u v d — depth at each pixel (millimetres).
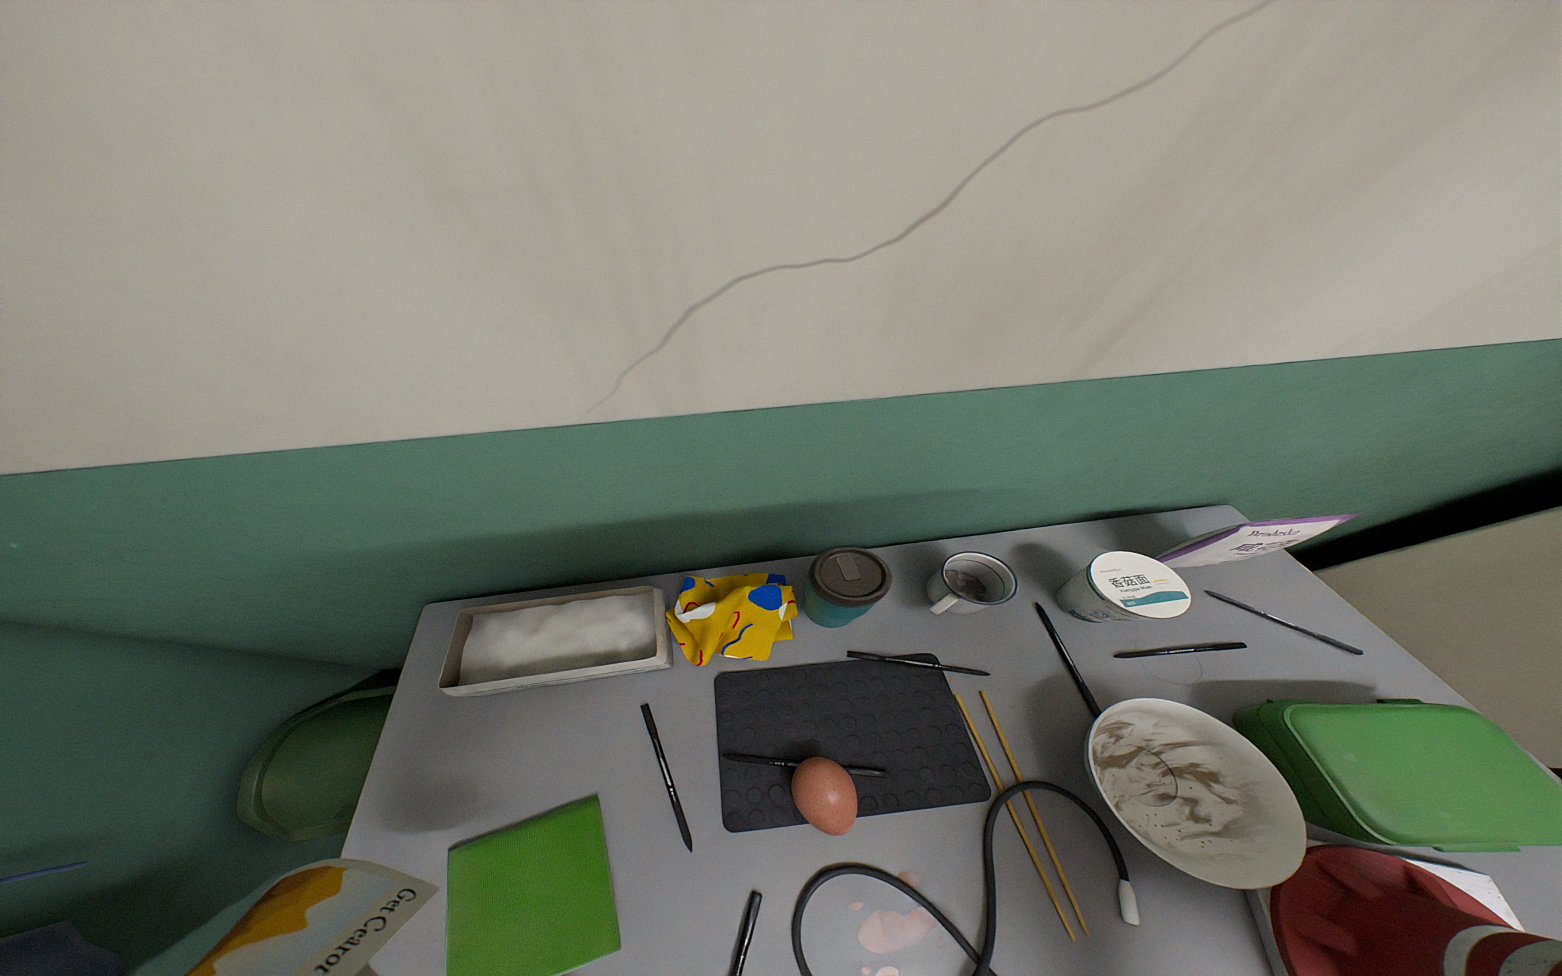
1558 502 1162
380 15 133
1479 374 447
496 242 197
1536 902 394
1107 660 537
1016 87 173
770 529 543
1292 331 340
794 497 472
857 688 510
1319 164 221
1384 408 487
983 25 155
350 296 209
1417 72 189
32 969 395
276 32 134
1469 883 391
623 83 155
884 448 407
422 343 238
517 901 386
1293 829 377
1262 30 168
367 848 414
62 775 482
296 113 150
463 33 139
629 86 156
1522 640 880
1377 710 440
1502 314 361
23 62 132
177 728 584
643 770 457
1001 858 412
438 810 433
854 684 513
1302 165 220
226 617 543
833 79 163
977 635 558
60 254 177
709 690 511
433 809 434
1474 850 380
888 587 429
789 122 173
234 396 251
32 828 456
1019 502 585
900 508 544
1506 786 396
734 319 254
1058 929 380
